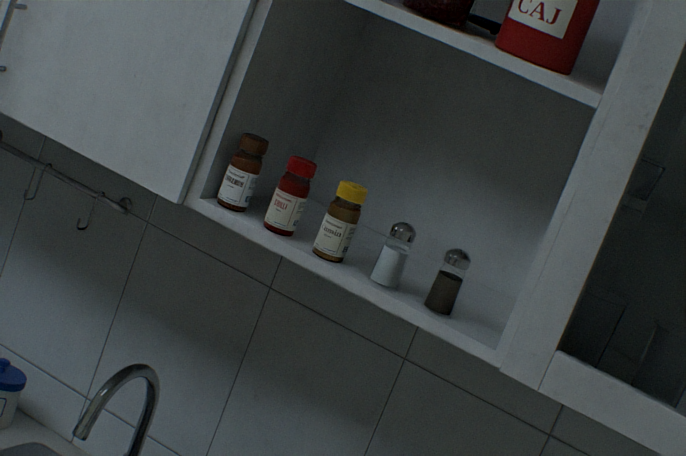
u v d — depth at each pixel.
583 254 1.711
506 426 2.112
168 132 1.960
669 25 1.649
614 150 1.687
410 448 2.183
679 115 1.934
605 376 1.708
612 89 1.705
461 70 2.101
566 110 2.033
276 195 1.931
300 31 2.004
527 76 1.753
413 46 2.132
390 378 2.192
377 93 2.162
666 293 1.982
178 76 1.949
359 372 2.215
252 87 1.959
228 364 2.318
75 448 2.452
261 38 1.922
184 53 1.943
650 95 1.664
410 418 2.180
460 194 2.112
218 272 2.317
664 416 1.676
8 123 2.494
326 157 2.205
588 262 1.709
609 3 1.996
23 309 2.499
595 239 1.703
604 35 2.002
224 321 2.317
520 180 2.069
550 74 1.740
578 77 1.852
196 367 2.345
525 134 2.062
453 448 2.152
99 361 2.431
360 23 2.149
